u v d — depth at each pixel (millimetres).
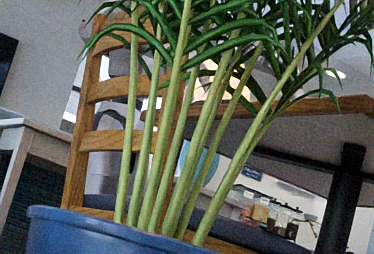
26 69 6715
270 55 1097
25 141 2972
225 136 2031
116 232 934
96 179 2050
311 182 2303
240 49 1277
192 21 1016
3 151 3207
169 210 1064
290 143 1906
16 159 2950
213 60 1272
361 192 2243
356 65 7263
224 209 3473
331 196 1971
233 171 1097
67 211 972
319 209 8462
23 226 3349
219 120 1883
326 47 1182
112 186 2077
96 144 1712
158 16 1056
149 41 1056
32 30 6754
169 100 1026
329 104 1546
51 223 992
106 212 1661
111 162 2067
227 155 2257
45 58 6814
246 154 1197
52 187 3404
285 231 7893
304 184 2363
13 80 6648
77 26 6988
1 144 3154
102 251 942
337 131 1680
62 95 6891
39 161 3292
